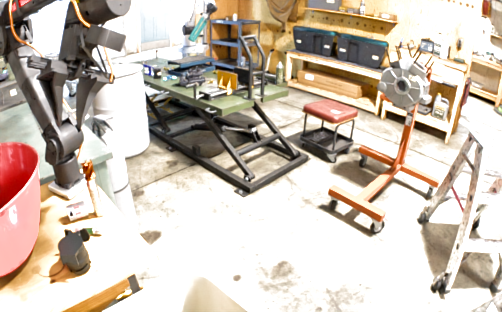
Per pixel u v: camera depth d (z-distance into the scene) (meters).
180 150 2.629
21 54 0.469
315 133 2.843
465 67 2.578
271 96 2.353
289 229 1.840
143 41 7.254
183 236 1.755
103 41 0.350
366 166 2.526
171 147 2.706
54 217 0.509
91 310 0.400
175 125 3.165
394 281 1.444
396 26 3.423
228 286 0.459
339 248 1.692
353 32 3.900
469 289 1.305
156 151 2.660
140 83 2.391
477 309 0.741
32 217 0.373
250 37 2.126
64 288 0.371
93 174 0.493
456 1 2.703
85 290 0.376
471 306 1.198
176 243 1.700
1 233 0.300
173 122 3.234
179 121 3.260
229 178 2.245
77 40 0.382
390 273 1.497
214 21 4.818
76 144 0.550
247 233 1.803
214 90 2.294
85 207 0.510
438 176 2.393
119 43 0.374
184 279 0.475
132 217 1.695
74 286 0.378
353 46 3.615
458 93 2.713
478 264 1.459
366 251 1.661
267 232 1.814
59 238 0.462
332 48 3.838
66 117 0.534
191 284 0.486
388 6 3.387
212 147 2.751
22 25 0.477
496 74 4.877
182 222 1.864
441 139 3.104
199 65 2.882
